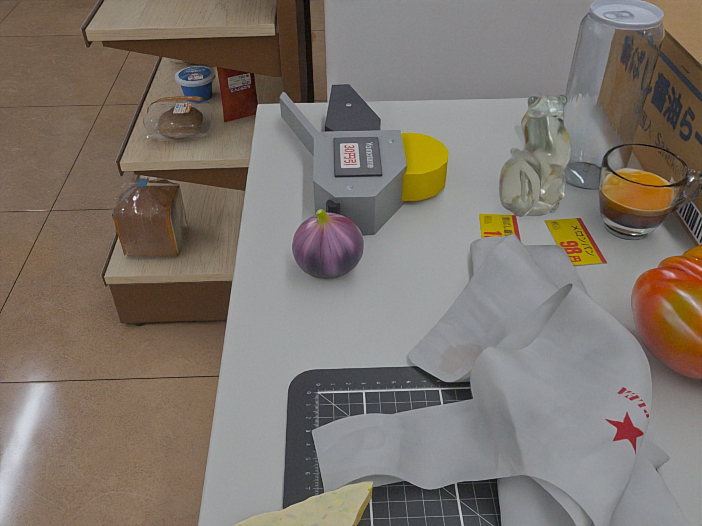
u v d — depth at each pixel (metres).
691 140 0.574
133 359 1.476
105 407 1.380
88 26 1.126
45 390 1.414
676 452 0.423
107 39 1.127
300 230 0.530
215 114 1.410
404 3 0.953
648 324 0.451
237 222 1.592
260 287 0.538
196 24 1.125
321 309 0.519
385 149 0.616
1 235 1.804
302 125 0.670
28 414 1.368
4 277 1.679
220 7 1.180
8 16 2.952
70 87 2.444
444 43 0.992
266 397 0.457
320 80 2.473
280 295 0.531
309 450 0.422
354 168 0.589
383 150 0.615
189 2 1.200
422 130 0.720
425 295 0.530
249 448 0.427
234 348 0.490
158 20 1.140
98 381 1.431
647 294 0.460
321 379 0.464
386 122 0.733
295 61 1.160
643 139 0.660
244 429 0.438
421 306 0.521
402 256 0.566
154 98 1.468
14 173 2.027
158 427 1.343
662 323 0.441
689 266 0.473
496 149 0.690
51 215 1.869
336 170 0.587
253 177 0.655
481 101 0.767
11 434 1.333
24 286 1.654
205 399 1.394
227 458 0.422
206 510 0.396
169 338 1.522
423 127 0.725
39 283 1.661
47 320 1.566
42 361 1.473
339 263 0.520
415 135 0.646
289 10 1.104
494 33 0.985
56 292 1.637
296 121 0.683
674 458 0.420
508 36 0.988
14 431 1.338
